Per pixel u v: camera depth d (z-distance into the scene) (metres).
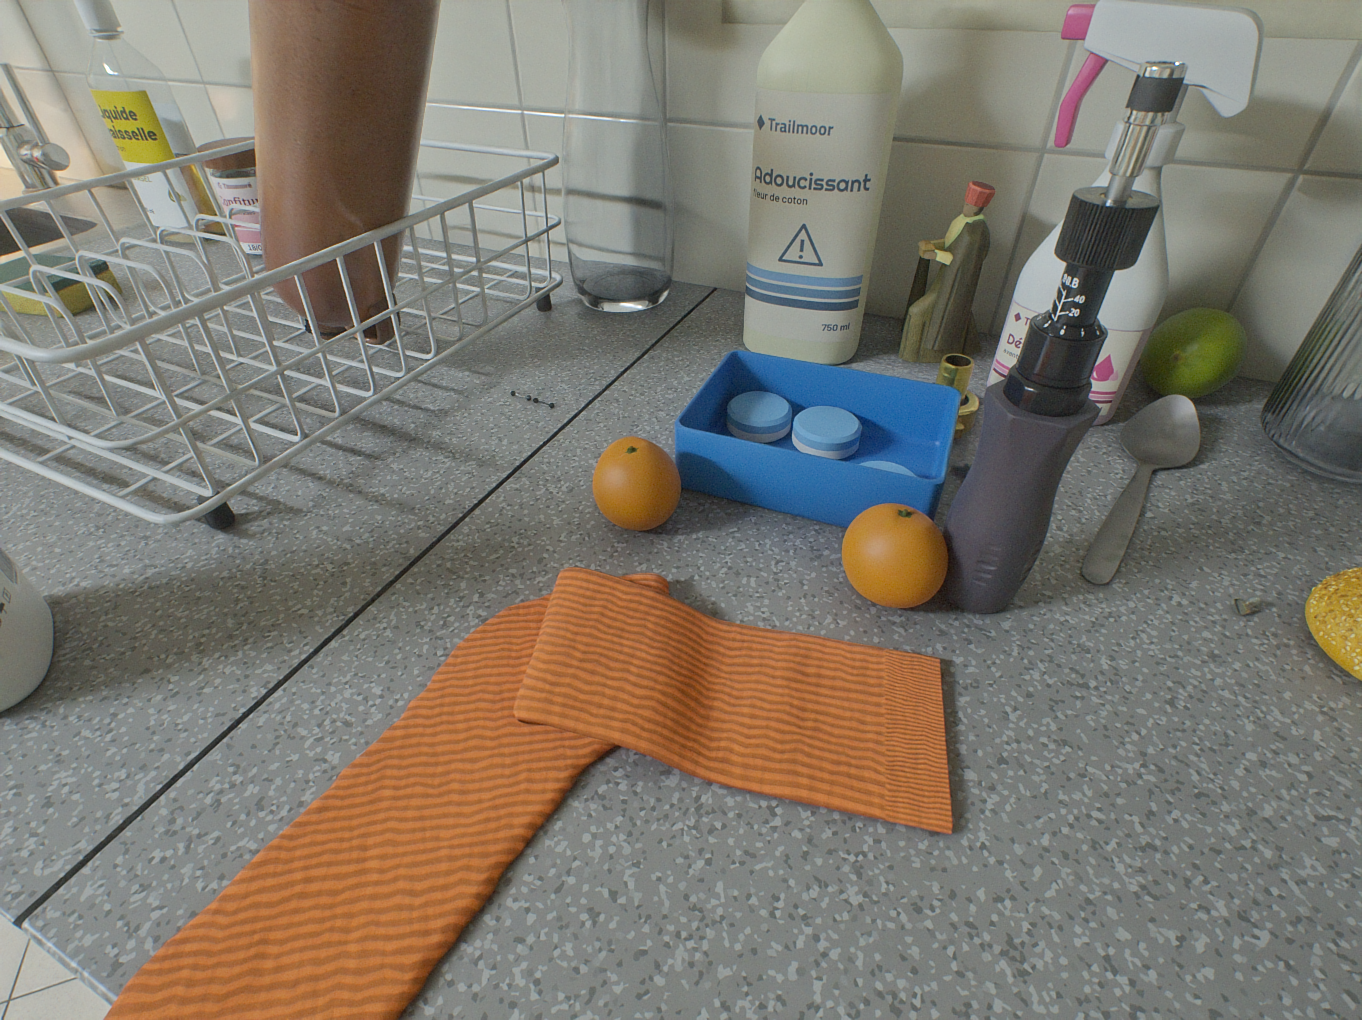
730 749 0.278
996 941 0.229
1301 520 0.390
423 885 0.240
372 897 0.238
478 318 0.618
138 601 0.354
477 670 0.311
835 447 0.426
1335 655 0.307
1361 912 0.234
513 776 0.271
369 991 0.215
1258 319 0.493
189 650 0.329
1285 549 0.372
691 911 0.237
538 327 0.602
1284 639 0.325
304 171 0.384
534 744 0.282
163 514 0.409
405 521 0.401
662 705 0.284
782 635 0.324
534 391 0.516
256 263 0.735
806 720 0.289
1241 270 0.481
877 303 0.607
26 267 0.645
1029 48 0.463
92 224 0.867
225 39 0.754
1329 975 0.220
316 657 0.325
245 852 0.255
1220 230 0.474
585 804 0.267
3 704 0.300
